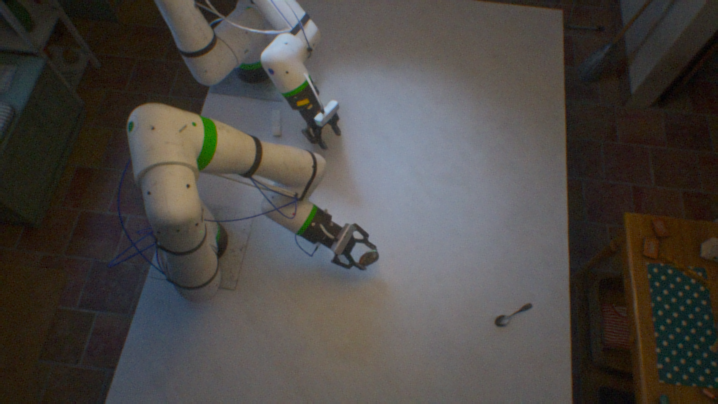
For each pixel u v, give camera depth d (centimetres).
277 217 141.6
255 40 169.5
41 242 258.7
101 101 294.8
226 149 113.7
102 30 316.7
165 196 96.1
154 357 147.1
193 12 146.5
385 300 154.3
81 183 272.7
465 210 166.7
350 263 149.5
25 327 240.3
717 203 269.4
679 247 177.8
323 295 154.8
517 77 189.2
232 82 186.6
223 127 114.6
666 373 160.1
